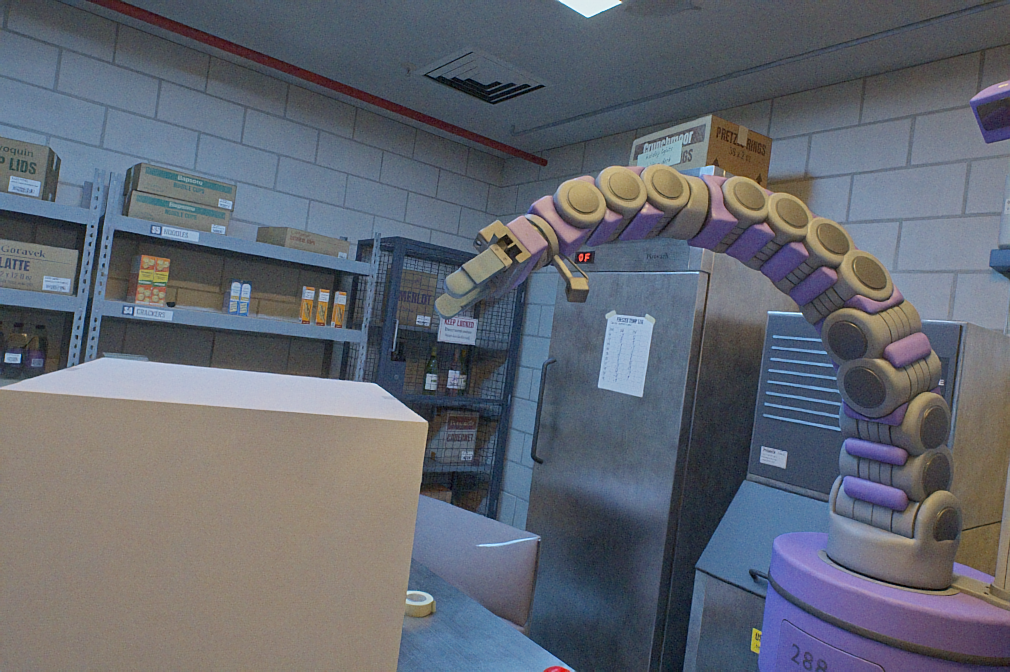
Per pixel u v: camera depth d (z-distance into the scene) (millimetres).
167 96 3156
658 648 2122
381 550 642
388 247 3880
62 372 667
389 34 2770
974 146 2258
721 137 2413
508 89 3191
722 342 2220
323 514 622
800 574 904
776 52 2487
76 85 2929
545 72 2948
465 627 1003
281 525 608
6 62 2770
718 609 1870
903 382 858
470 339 3761
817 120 2718
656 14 2327
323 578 623
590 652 2297
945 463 888
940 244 2306
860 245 2523
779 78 2702
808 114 2753
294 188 3570
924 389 887
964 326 1656
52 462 541
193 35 2795
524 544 2109
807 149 2740
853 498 942
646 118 3350
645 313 2277
